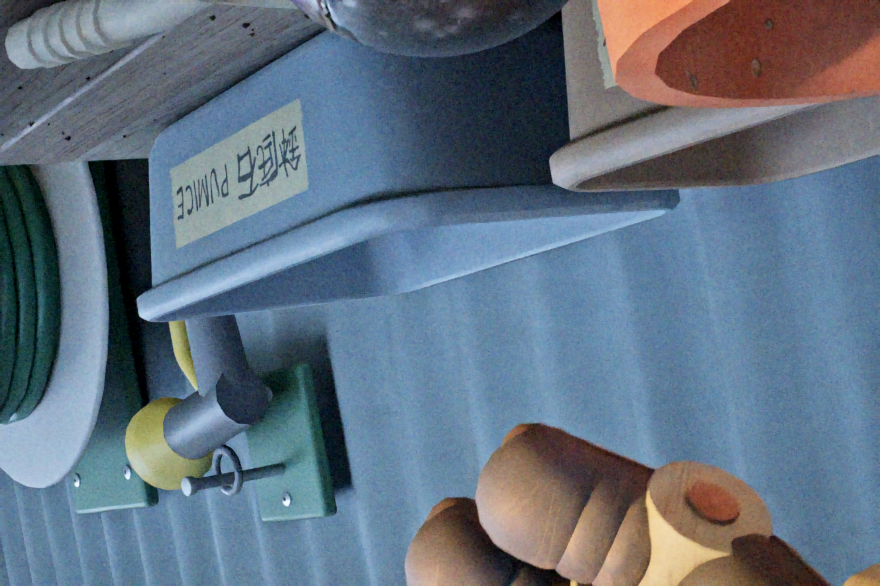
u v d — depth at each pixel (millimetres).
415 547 134
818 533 657
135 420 951
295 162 524
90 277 998
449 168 501
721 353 686
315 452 909
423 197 484
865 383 618
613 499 120
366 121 496
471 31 275
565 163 441
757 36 242
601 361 760
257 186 546
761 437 665
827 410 651
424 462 861
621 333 733
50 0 430
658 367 715
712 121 398
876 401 616
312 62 516
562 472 121
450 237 687
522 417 808
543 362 774
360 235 488
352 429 912
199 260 586
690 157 507
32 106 551
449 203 488
